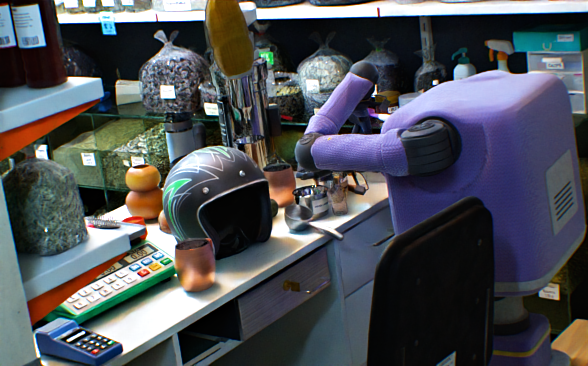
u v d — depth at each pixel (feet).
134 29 15.892
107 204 16.401
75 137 16.928
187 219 9.047
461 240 7.355
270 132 11.084
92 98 5.645
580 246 12.234
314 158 8.875
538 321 9.417
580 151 12.432
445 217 7.302
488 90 8.802
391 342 7.006
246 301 8.767
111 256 5.832
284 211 9.663
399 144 8.293
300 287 9.313
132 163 14.677
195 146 10.641
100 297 8.385
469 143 8.364
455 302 7.487
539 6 11.191
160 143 15.017
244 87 10.454
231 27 10.206
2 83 5.725
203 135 10.664
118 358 7.719
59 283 5.567
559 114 8.850
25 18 5.479
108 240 5.825
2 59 5.679
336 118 9.194
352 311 9.984
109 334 8.115
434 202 8.617
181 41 15.442
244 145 10.572
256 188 9.291
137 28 15.852
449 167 8.506
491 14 12.607
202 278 8.608
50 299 5.564
